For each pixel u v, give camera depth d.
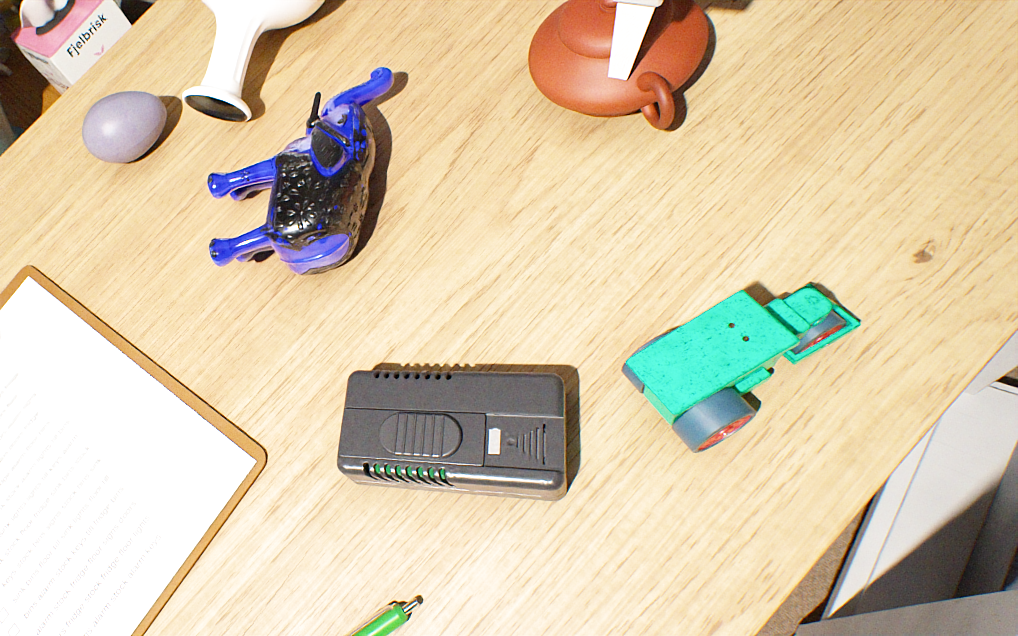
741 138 0.396
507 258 0.421
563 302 0.394
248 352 0.467
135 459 0.458
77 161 0.647
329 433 0.415
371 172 0.470
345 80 0.552
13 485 0.489
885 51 0.386
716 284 0.364
